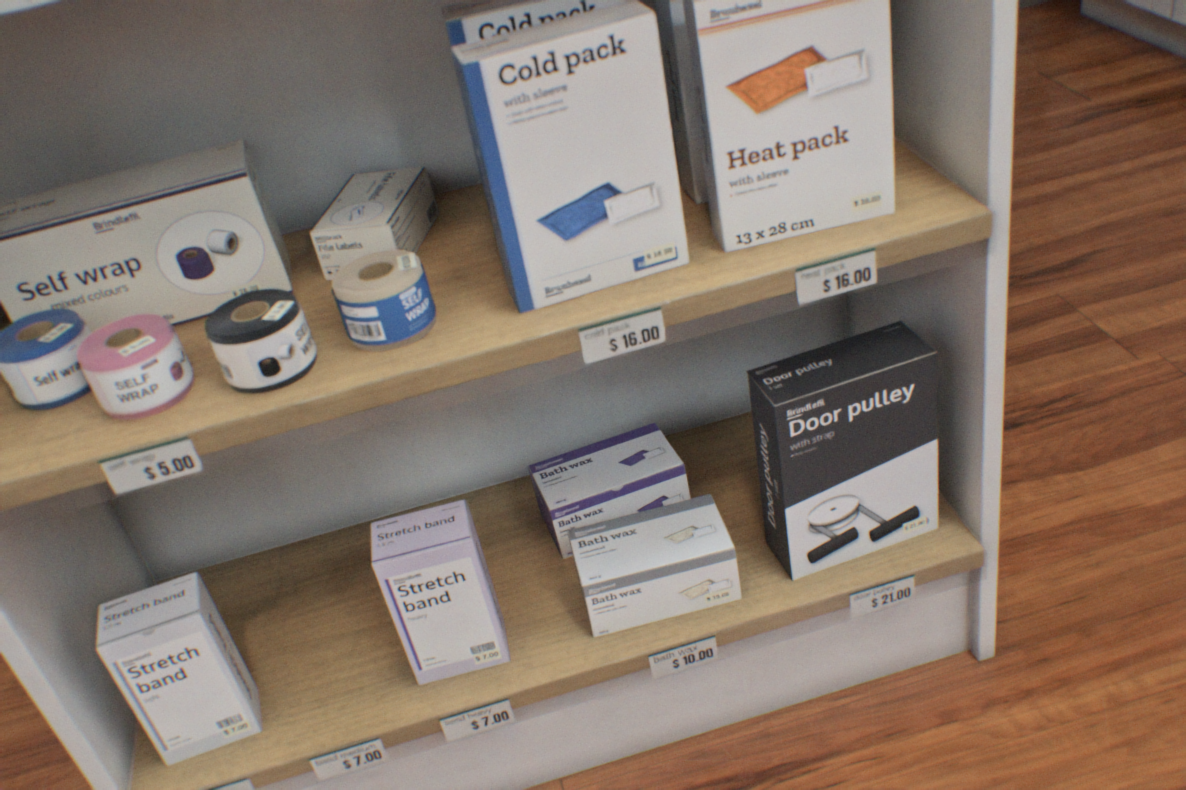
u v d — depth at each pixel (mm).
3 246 868
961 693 1125
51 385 850
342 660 1080
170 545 1205
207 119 986
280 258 932
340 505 1228
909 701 1128
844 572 1061
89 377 814
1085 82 2248
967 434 1023
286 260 972
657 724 1116
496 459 1244
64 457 803
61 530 1011
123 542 1161
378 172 1012
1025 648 1156
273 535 1229
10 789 1236
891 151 855
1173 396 1434
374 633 1102
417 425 1198
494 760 1090
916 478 1042
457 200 1047
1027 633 1171
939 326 1017
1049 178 1953
